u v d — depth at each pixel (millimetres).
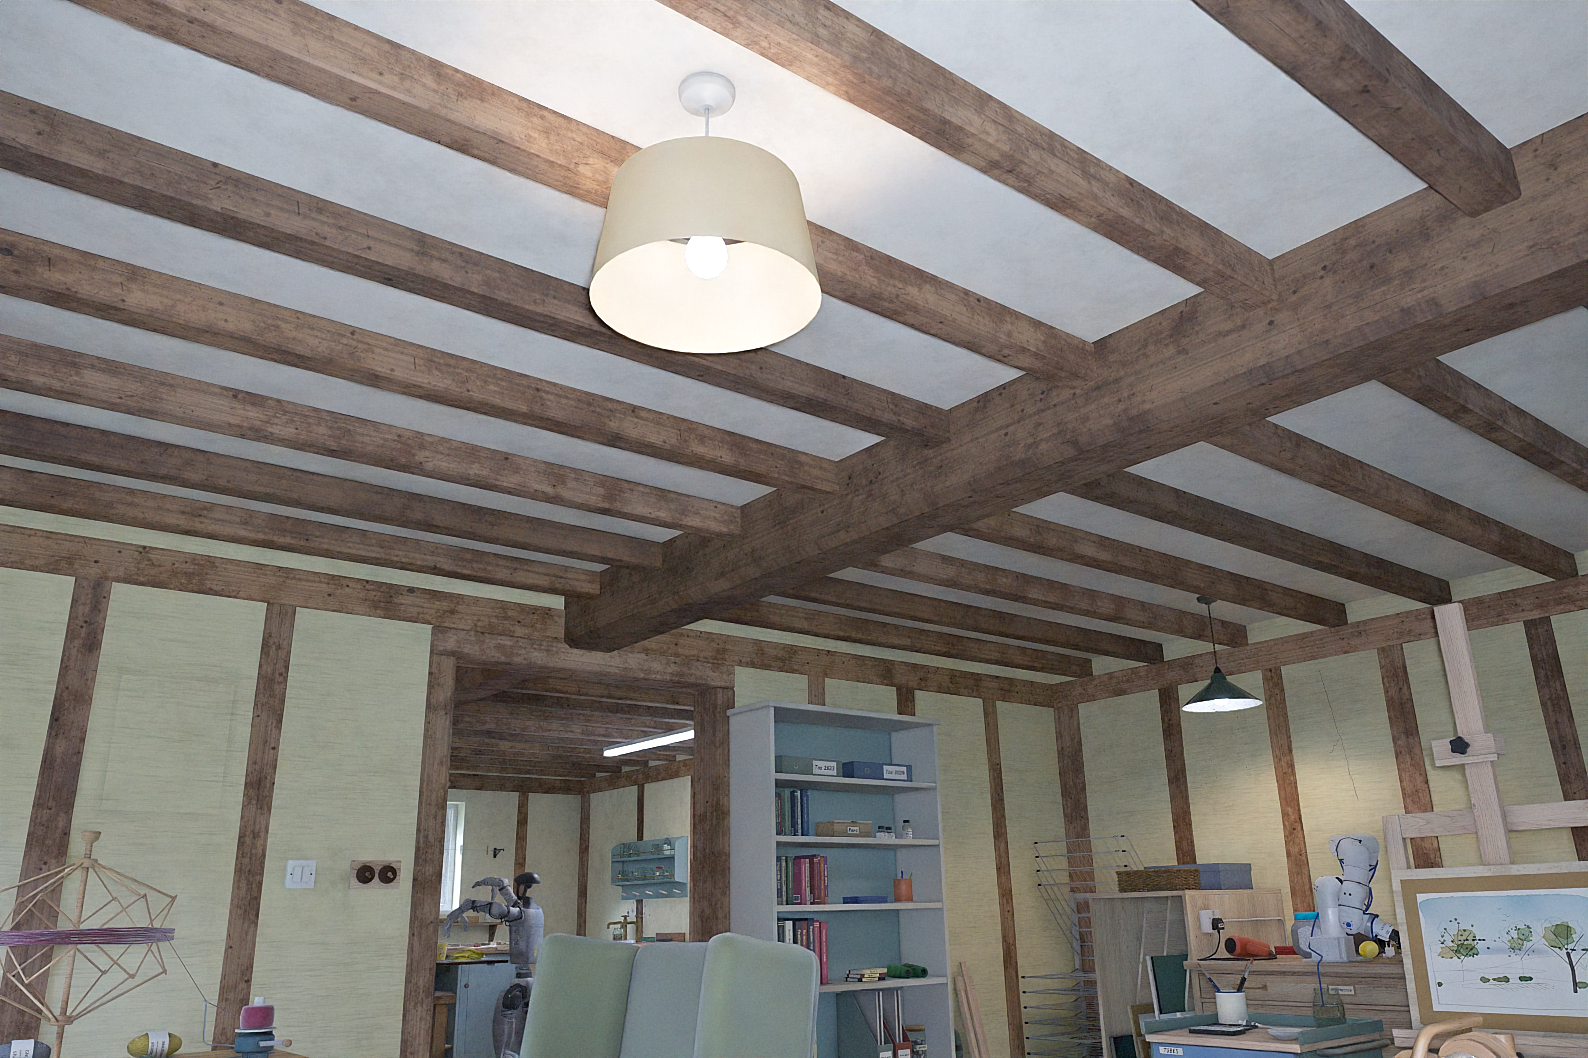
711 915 4614
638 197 1617
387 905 3833
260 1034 3143
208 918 3498
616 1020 2684
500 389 2704
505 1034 6126
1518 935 2768
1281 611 4784
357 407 2922
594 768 9459
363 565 4077
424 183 2041
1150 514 3582
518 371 2751
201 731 3619
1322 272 2250
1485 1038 1056
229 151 1943
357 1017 3687
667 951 2646
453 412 2964
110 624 3537
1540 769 4371
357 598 4025
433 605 4191
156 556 3658
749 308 1876
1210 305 2439
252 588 3815
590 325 2369
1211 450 3329
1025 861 5785
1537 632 4456
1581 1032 2623
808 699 5179
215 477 3156
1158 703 5728
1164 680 5714
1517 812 2858
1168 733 5645
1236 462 3424
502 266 2270
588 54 1745
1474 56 1789
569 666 4464
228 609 3761
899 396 2906
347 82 1653
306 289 2373
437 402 2675
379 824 3884
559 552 3797
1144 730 5763
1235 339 2376
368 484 3423
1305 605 4848
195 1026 3405
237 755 3666
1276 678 5259
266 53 1594
